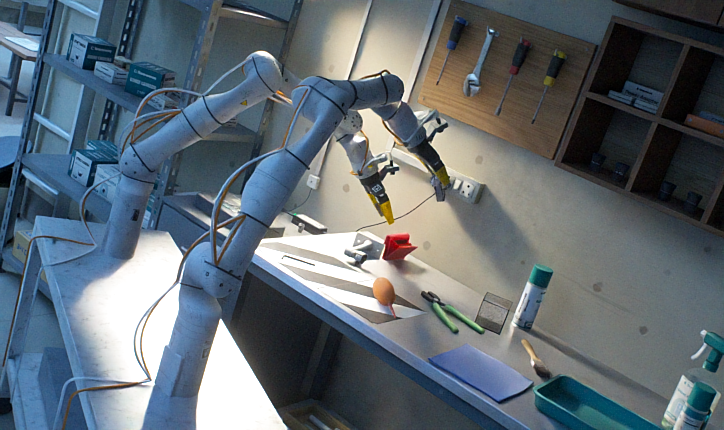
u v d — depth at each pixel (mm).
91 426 1684
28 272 2531
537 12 2468
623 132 2314
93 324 2004
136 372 1862
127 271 2338
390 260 2632
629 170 2307
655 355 2283
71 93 3903
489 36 2502
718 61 2158
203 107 2261
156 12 3517
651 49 2261
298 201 3060
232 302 2418
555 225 2451
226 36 3266
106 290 2191
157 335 2048
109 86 3129
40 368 2521
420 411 2757
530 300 2383
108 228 2384
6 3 8668
